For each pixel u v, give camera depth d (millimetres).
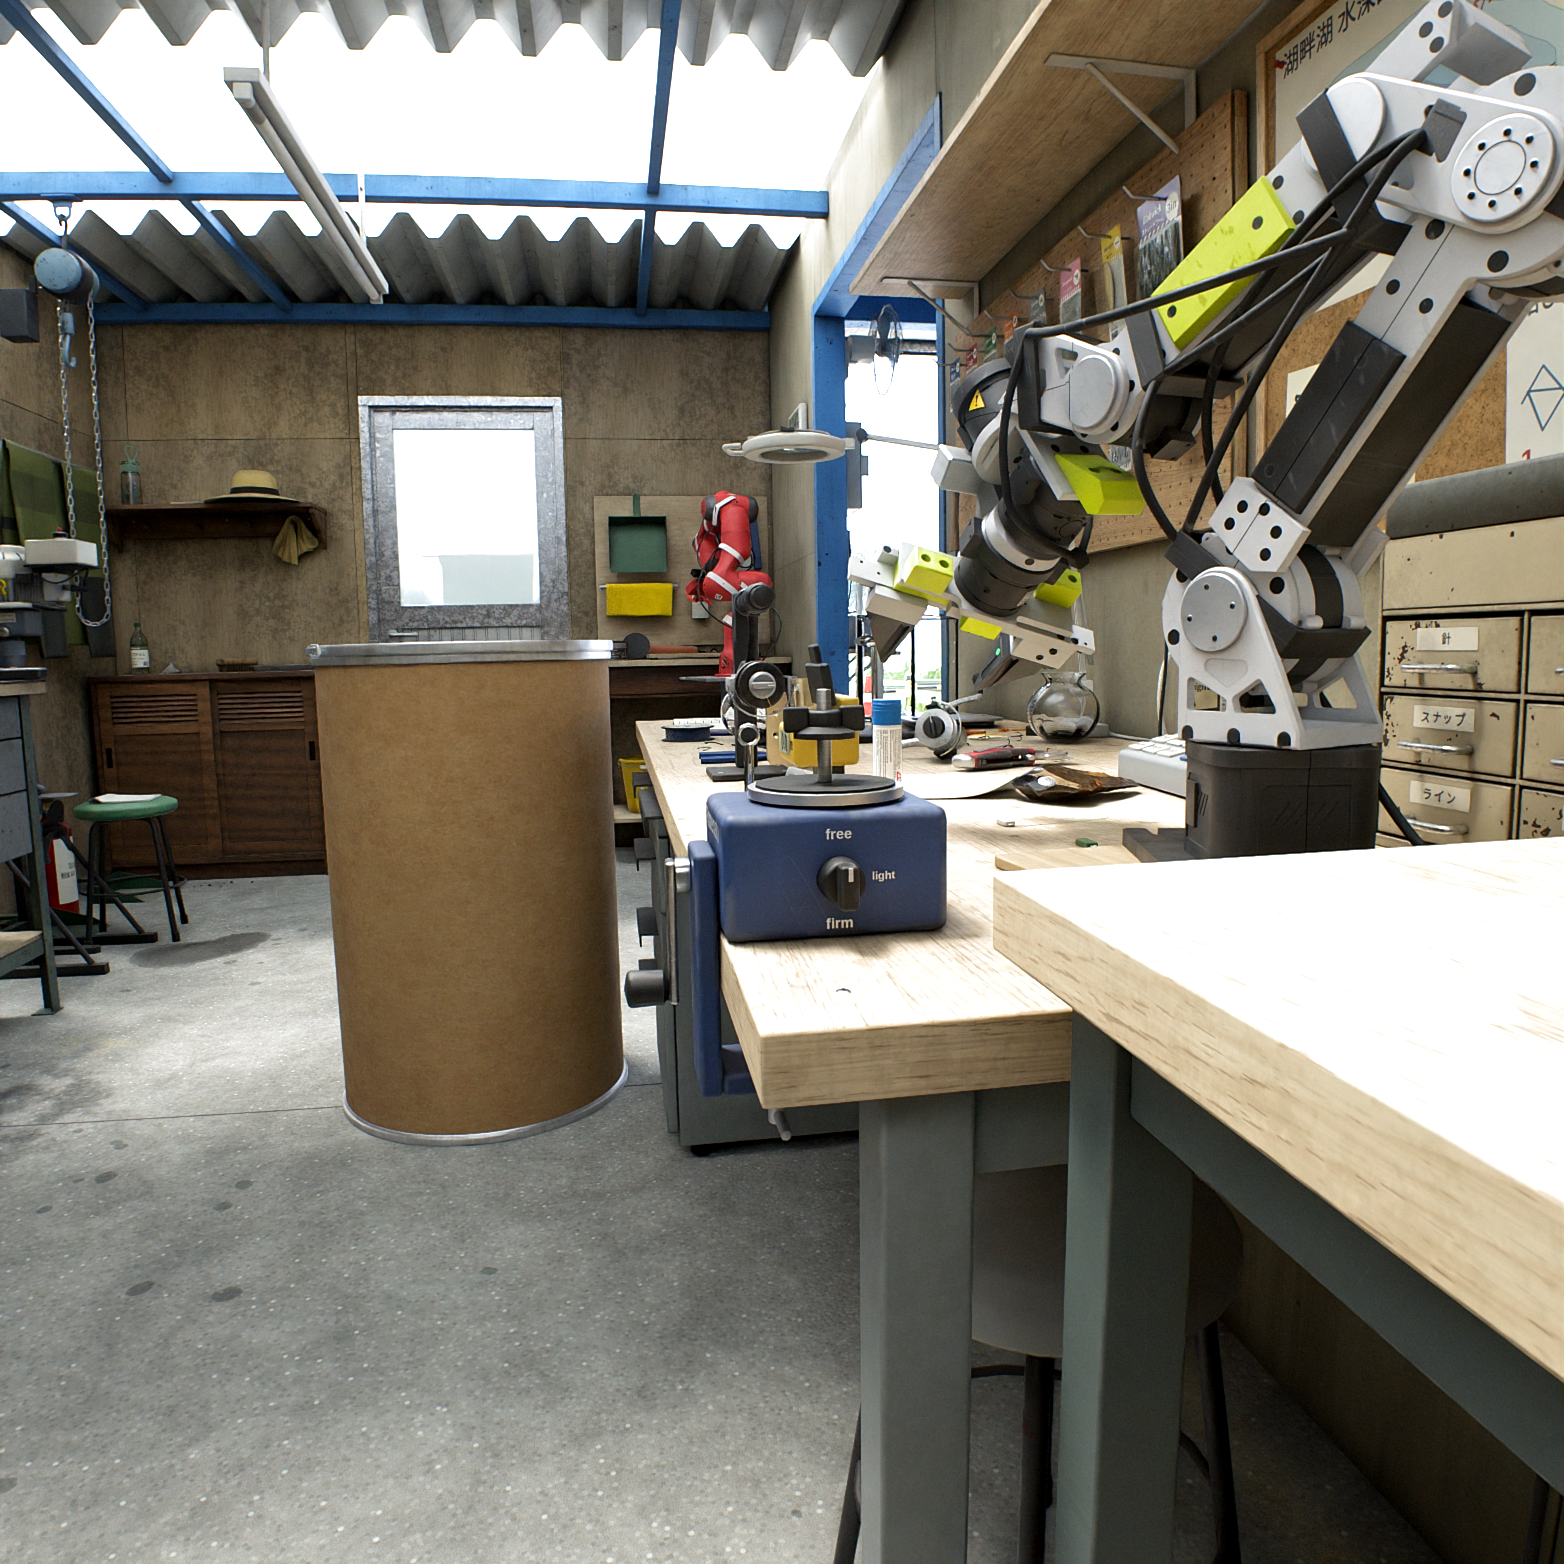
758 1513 1043
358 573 4469
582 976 1977
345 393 4380
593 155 3182
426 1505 1053
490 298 4500
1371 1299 222
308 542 4375
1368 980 237
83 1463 1097
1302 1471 1070
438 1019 1852
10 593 2882
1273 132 1111
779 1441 1145
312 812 4249
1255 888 331
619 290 4314
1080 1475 360
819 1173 1758
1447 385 482
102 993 2750
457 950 1841
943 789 1016
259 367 4311
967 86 2067
